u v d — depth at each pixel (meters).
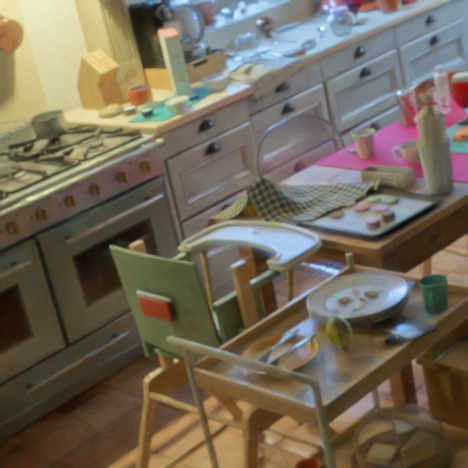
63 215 3.976
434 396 3.032
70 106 4.792
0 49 4.441
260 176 3.401
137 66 4.808
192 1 5.556
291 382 2.443
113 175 4.112
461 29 5.635
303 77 4.871
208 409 3.911
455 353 2.981
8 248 3.827
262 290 3.612
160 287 2.923
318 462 2.787
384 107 5.278
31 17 4.599
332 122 5.044
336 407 2.292
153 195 4.221
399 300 2.615
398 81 5.328
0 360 3.830
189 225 4.426
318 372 2.461
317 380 2.427
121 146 4.152
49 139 4.362
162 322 3.004
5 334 4.115
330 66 4.987
